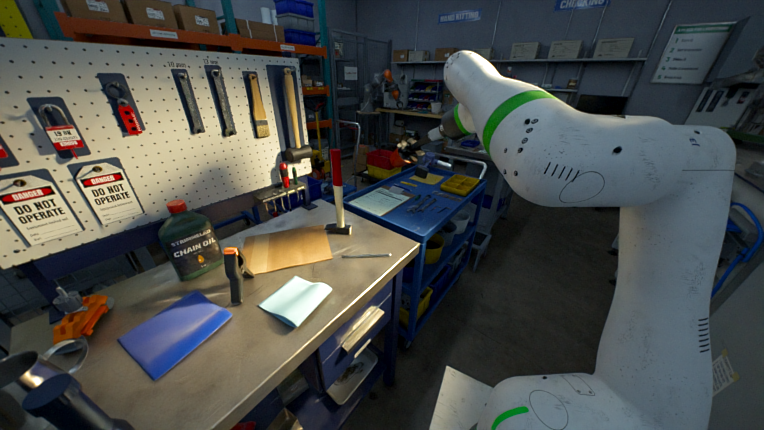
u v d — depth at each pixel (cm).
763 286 69.8
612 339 37.5
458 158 167.3
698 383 31.1
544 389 36.4
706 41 255.0
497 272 203.0
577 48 302.6
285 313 57.0
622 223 37.0
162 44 294.0
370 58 520.9
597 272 205.1
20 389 36.0
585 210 306.0
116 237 61.0
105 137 54.6
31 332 53.4
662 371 32.3
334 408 101.0
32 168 48.0
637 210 34.3
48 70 46.0
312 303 59.5
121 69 53.4
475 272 202.5
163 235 61.1
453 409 54.5
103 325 55.6
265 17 337.4
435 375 130.9
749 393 62.5
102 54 50.6
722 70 238.6
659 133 27.9
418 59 433.2
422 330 154.5
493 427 36.1
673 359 31.8
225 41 261.4
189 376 46.7
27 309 106.3
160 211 66.7
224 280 69.1
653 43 277.2
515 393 35.9
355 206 117.2
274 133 85.4
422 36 438.0
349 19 495.7
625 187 28.6
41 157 48.4
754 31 219.9
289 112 87.4
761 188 79.7
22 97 44.7
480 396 56.9
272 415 98.3
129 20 218.2
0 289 112.7
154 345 50.7
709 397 31.4
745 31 222.9
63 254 54.7
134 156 59.3
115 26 199.6
